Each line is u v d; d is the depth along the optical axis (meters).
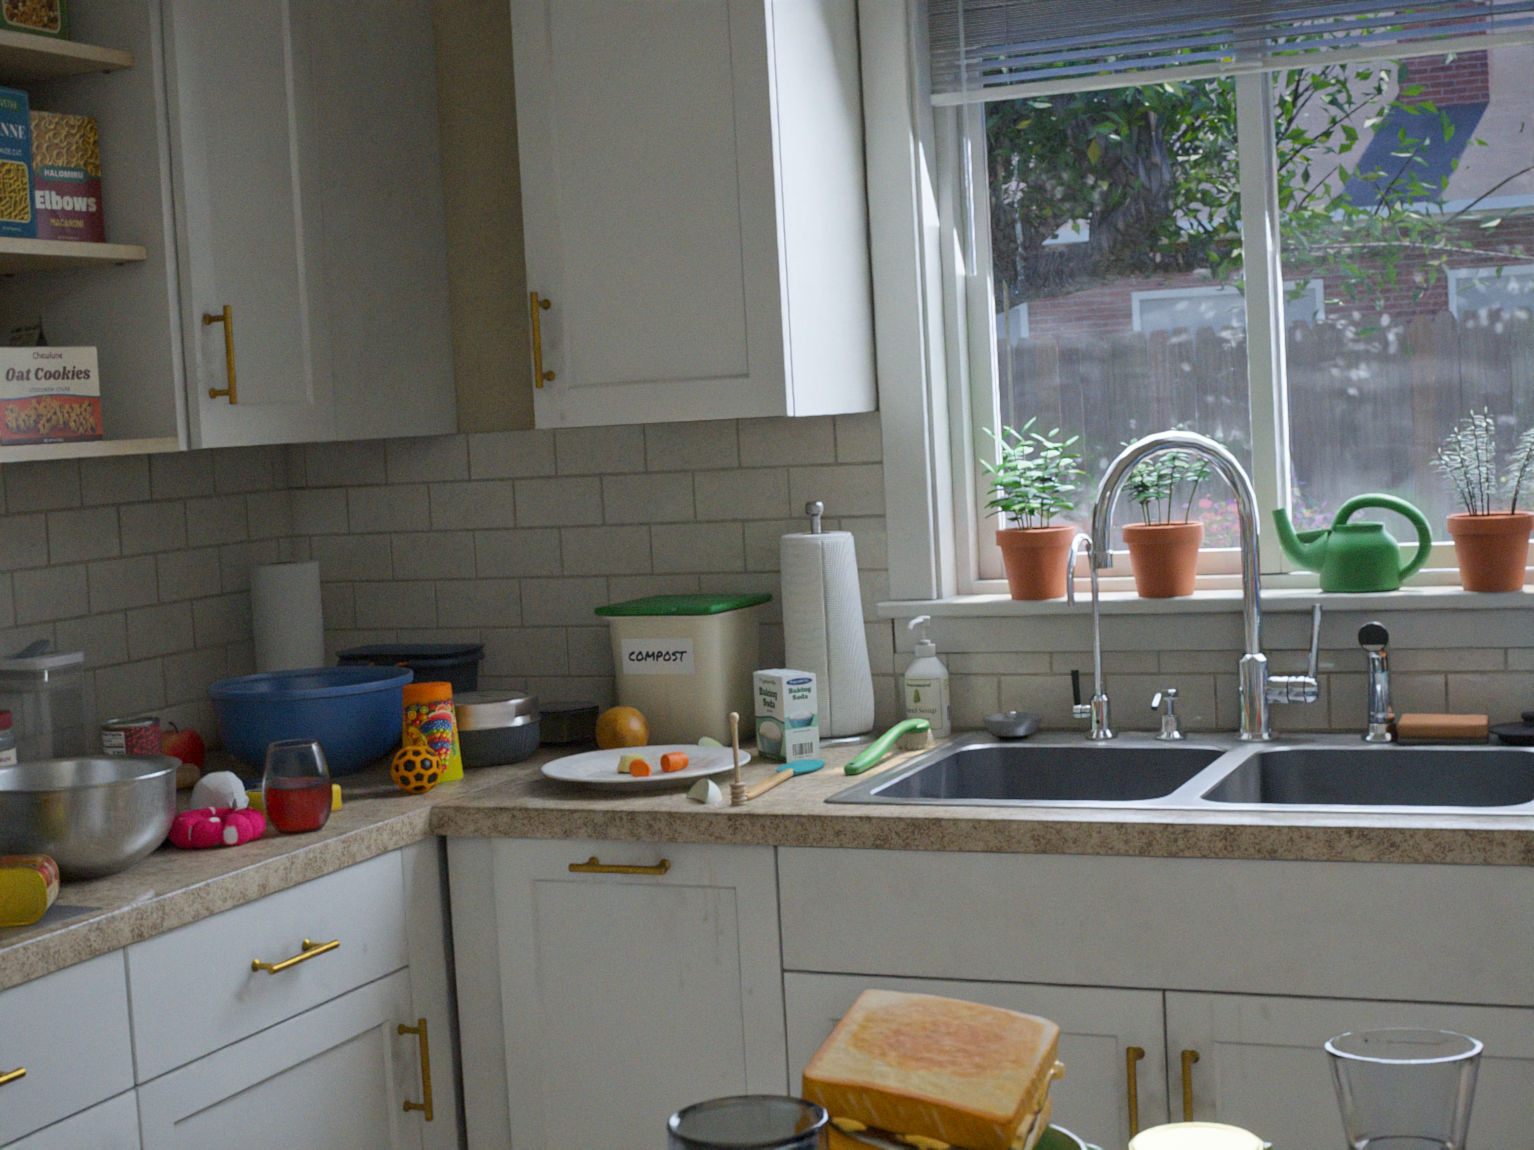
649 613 3.150
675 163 2.967
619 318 3.019
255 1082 2.493
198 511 3.414
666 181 2.975
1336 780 2.865
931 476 3.199
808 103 3.009
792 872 2.641
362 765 3.091
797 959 2.648
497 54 3.419
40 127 2.822
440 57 3.459
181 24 2.895
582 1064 2.787
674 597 3.289
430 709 2.992
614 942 2.754
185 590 3.381
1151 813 2.497
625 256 3.008
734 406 2.954
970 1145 1.159
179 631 3.366
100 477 3.212
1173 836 2.446
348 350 3.232
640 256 2.999
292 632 3.348
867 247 3.196
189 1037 2.390
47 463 3.112
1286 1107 2.438
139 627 3.283
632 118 2.987
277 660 3.349
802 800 2.707
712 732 3.150
